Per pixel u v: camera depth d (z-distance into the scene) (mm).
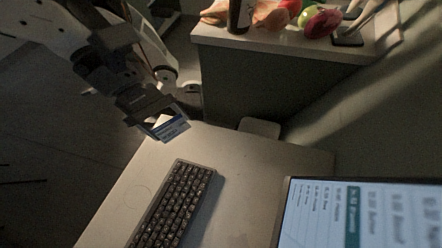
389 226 127
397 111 336
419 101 302
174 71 808
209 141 498
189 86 1252
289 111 874
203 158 473
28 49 1938
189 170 438
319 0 572
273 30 494
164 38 1901
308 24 449
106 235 395
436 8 344
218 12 531
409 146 288
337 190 191
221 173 450
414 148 279
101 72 230
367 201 152
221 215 402
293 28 524
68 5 217
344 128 472
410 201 120
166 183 427
